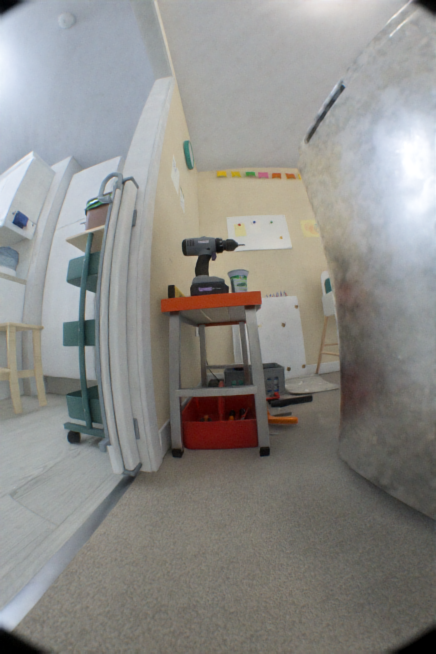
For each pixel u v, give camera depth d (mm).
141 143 538
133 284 462
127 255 454
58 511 203
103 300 377
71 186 1259
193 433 535
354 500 230
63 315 1094
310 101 907
